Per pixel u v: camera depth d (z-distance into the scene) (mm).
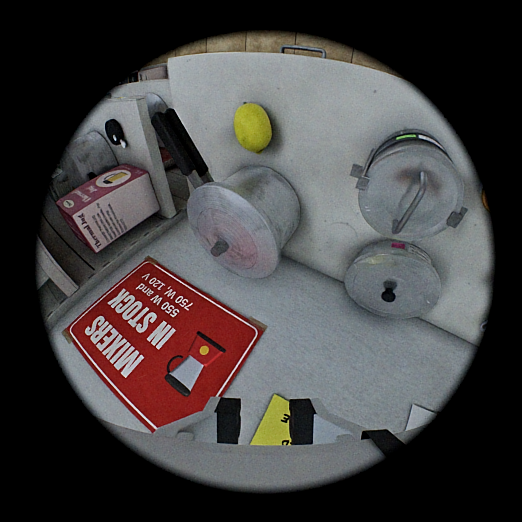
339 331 491
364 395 396
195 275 574
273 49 902
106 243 539
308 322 502
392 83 253
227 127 449
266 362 434
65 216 462
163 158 924
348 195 415
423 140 222
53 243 588
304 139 386
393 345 471
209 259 616
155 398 364
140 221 615
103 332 438
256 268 459
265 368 425
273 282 575
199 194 401
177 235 677
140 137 485
